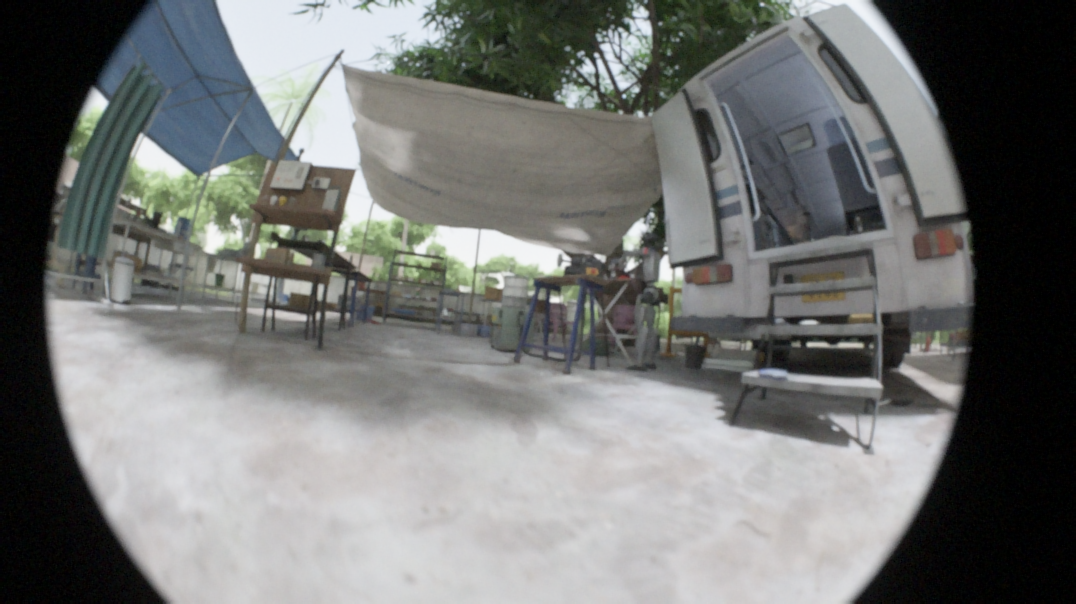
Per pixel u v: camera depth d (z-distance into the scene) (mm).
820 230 3145
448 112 2190
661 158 2104
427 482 451
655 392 1358
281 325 2094
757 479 349
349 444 523
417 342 2790
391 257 19304
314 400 716
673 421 868
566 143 2483
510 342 2837
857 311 554
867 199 588
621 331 5250
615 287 2920
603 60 2701
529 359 2491
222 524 113
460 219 4275
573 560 256
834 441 314
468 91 2055
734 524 239
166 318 804
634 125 2283
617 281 2528
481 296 8521
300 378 877
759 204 1602
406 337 3075
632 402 1171
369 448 533
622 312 4825
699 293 1740
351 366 1286
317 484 331
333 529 238
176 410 254
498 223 4303
